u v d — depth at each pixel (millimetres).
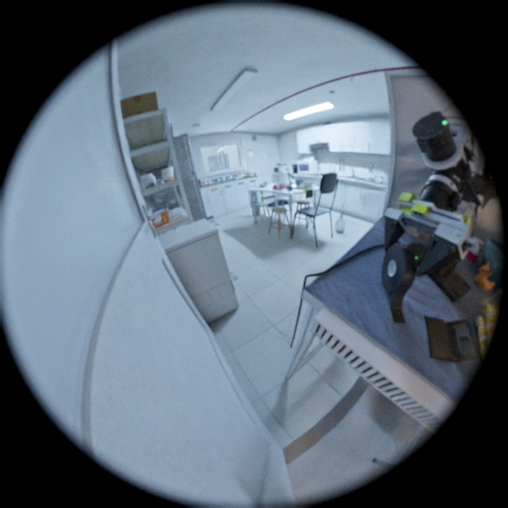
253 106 1757
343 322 173
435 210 98
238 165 5718
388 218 199
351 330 159
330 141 2448
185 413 125
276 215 3270
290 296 1324
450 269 134
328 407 511
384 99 807
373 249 293
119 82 395
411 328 120
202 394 243
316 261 1692
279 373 773
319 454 279
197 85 914
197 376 293
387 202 409
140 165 1055
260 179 4447
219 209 3736
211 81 897
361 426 335
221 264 988
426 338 96
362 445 232
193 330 560
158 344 194
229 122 2436
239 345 991
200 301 1026
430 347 82
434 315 113
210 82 913
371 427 301
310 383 672
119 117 255
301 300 320
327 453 271
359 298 195
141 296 222
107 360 75
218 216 3810
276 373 776
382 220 429
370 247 291
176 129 2091
